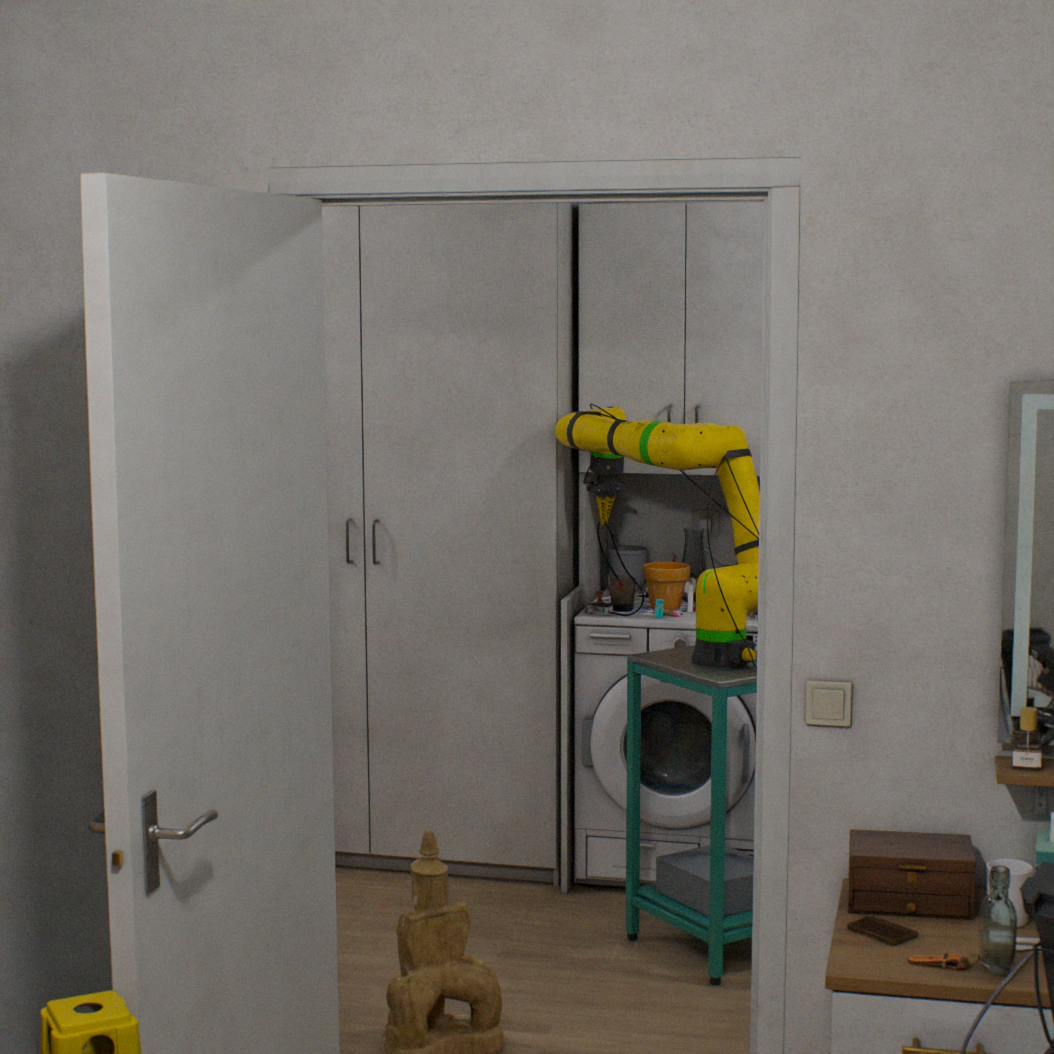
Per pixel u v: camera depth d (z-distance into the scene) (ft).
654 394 17.082
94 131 10.784
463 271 16.701
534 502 16.850
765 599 10.215
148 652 8.393
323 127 10.433
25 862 11.621
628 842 15.817
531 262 16.533
